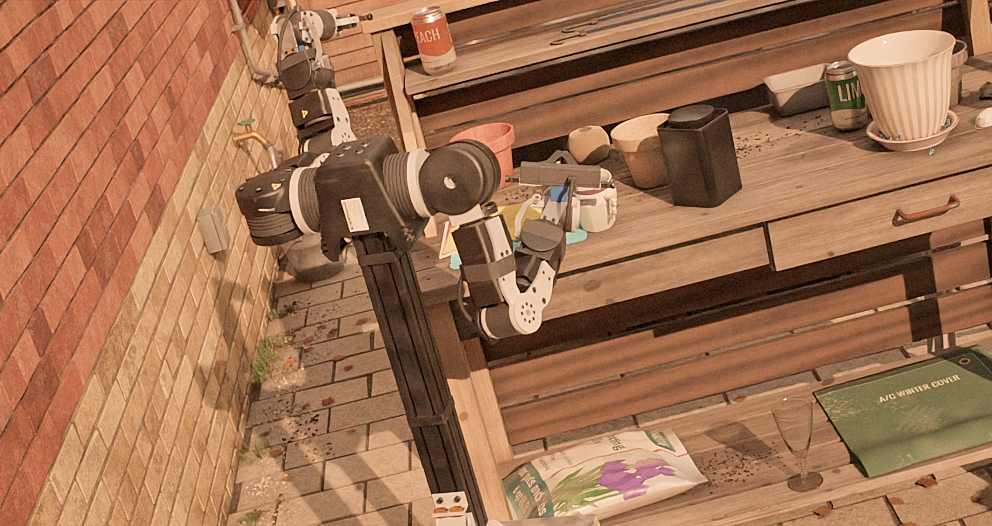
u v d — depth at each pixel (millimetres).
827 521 3180
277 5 6777
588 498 2887
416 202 2162
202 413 3860
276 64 2449
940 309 3206
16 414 2589
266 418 4315
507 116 2979
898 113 2524
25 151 2974
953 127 2543
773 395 3190
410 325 2277
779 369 3231
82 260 3193
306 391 4424
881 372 3160
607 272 2574
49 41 3312
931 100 2507
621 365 3199
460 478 2379
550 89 2964
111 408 3128
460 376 2594
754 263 2587
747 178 2630
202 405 3901
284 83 2447
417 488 3739
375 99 7293
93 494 2888
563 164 2295
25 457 2591
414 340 2286
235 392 4290
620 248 2507
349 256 5382
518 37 2921
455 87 3823
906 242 3141
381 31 2856
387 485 3790
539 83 2958
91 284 3202
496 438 3198
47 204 3036
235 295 4616
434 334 2561
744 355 3212
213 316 4258
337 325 4835
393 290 2258
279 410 4343
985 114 2584
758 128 2856
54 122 3212
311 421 4225
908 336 3224
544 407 3223
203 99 4859
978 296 3201
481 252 2158
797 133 2771
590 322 3157
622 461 2955
